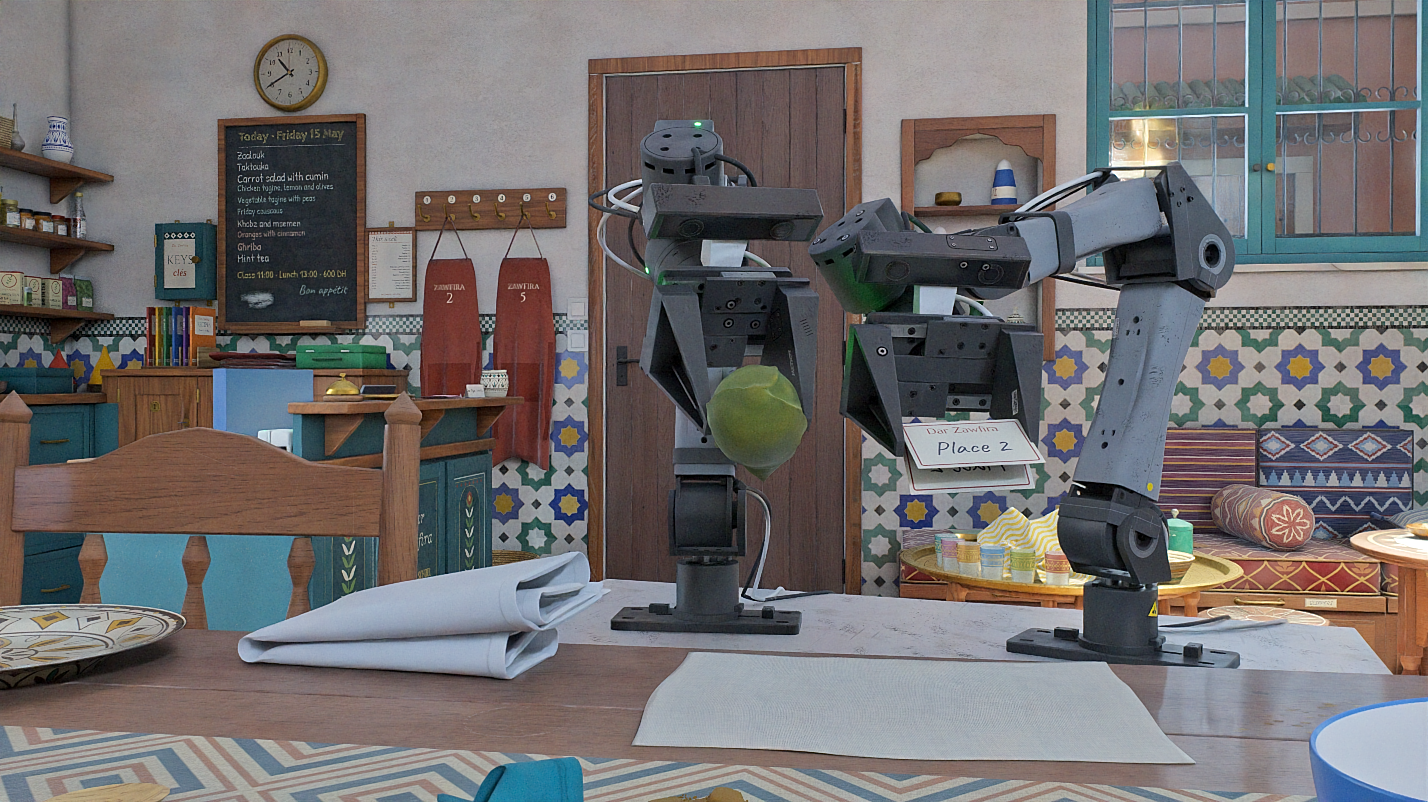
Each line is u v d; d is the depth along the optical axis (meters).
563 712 0.711
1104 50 4.214
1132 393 1.051
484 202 4.512
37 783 0.578
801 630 1.182
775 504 4.367
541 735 0.665
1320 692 0.757
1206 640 1.137
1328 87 6.270
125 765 0.606
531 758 0.617
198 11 4.725
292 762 0.610
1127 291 1.093
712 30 4.387
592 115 4.451
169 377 4.322
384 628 0.786
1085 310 4.175
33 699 0.740
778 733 0.665
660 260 0.889
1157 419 1.047
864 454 4.307
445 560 3.460
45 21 4.684
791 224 0.825
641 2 4.430
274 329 4.592
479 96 4.537
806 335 0.818
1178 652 1.042
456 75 4.551
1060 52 4.185
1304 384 4.061
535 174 4.503
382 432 3.051
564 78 4.481
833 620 1.232
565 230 4.486
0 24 4.449
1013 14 4.210
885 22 4.284
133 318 4.779
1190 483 4.012
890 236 0.842
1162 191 1.034
